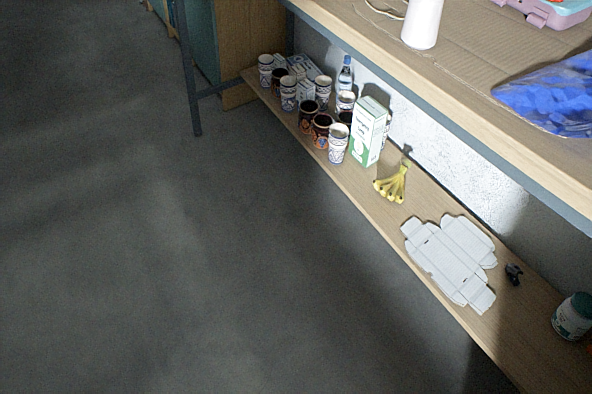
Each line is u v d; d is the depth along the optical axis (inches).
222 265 53.57
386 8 25.37
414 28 20.82
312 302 50.36
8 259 52.77
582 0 23.09
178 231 57.19
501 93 18.37
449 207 51.14
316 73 67.97
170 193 62.28
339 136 55.57
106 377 43.03
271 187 64.15
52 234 55.85
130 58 90.98
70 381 42.62
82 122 73.78
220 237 56.79
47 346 45.09
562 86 18.33
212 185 63.89
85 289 50.17
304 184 64.95
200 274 52.45
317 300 50.59
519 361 37.68
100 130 72.38
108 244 55.08
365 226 59.37
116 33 99.30
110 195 61.44
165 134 72.37
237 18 69.30
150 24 103.69
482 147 19.65
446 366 45.48
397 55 21.25
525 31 23.76
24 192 61.09
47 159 66.43
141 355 44.81
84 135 71.20
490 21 24.62
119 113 76.22
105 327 46.87
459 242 46.77
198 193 62.54
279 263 54.20
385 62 21.76
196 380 43.23
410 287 52.47
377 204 50.95
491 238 47.89
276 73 66.35
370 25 23.76
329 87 61.94
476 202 50.90
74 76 84.62
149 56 91.99
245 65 75.55
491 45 22.30
